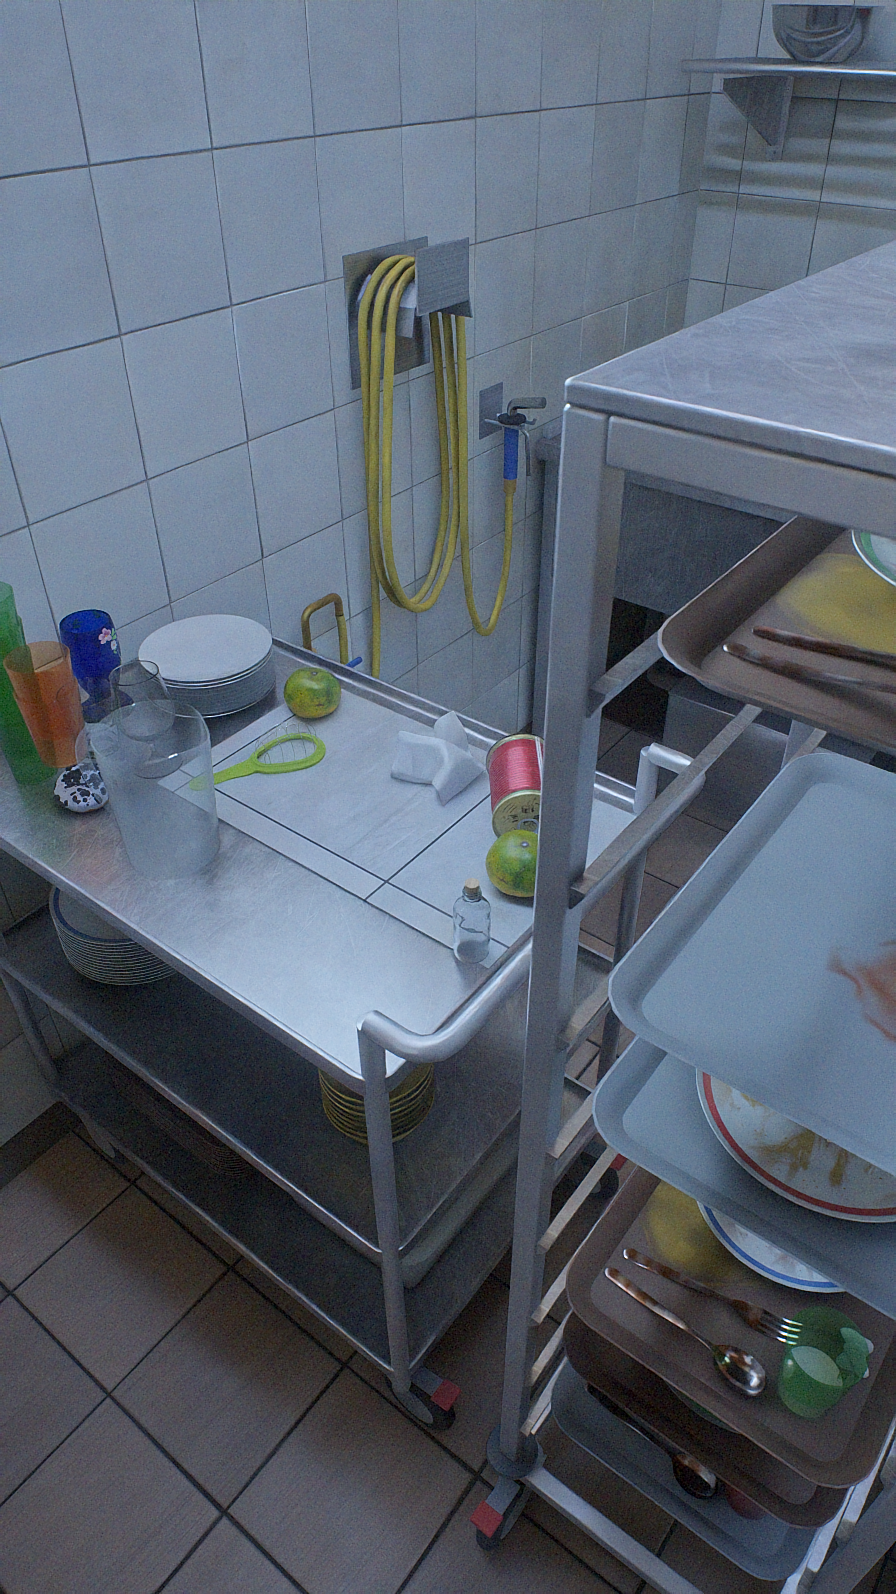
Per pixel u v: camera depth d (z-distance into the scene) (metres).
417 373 1.879
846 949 0.826
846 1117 0.701
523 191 1.922
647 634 3.109
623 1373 1.130
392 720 1.444
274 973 1.076
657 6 2.034
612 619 2.966
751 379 0.471
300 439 1.706
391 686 1.488
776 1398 0.969
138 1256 1.692
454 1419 1.442
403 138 1.632
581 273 2.180
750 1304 1.036
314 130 1.490
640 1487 1.154
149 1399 1.513
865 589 0.676
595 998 0.775
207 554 1.638
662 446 0.458
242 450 1.614
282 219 1.504
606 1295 1.052
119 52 1.213
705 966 0.813
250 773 1.343
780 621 0.642
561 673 0.564
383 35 1.519
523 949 0.963
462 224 1.822
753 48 2.222
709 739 2.490
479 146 1.779
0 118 1.135
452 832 1.250
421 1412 1.445
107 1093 1.713
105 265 1.308
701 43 2.213
